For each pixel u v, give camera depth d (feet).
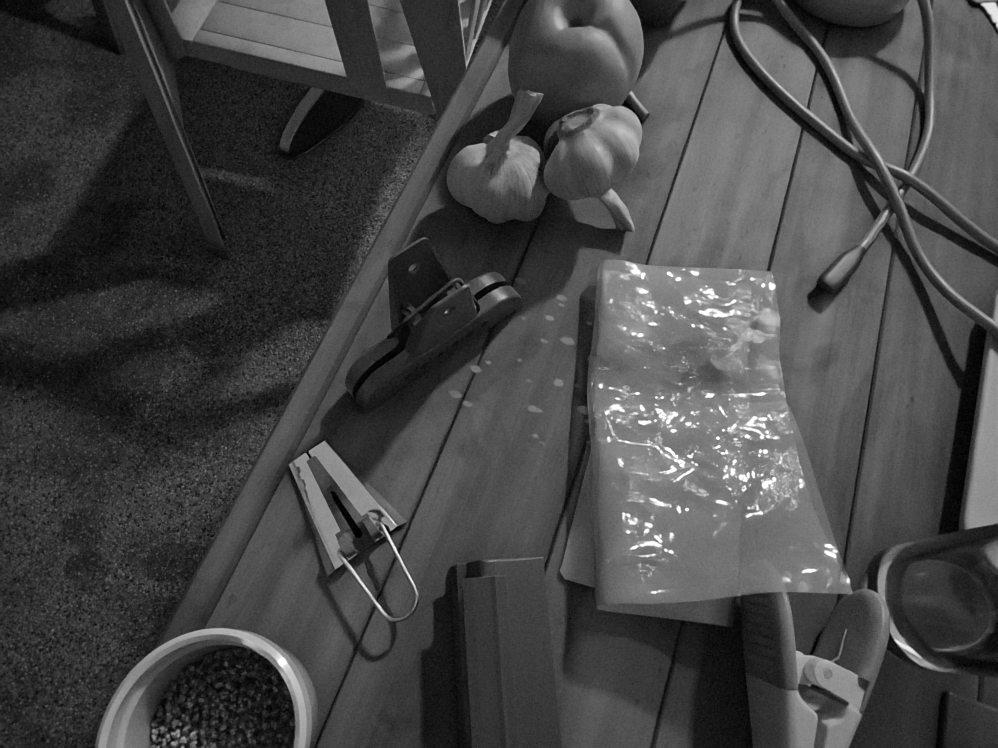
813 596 0.961
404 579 0.945
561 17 1.087
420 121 4.467
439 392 1.060
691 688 0.906
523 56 1.109
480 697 0.817
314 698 0.854
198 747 0.827
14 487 3.398
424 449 1.022
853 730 0.778
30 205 4.069
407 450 1.021
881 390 1.096
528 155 1.098
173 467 3.476
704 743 0.880
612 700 0.896
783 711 0.789
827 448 1.051
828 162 1.282
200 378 3.677
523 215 1.124
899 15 1.455
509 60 1.162
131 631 3.159
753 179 1.257
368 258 1.150
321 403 1.044
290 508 0.978
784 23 1.429
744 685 0.910
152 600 3.217
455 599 0.922
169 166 4.230
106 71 4.517
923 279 1.185
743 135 1.299
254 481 0.990
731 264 1.180
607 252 1.178
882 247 1.209
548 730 0.831
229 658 0.877
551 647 0.874
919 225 1.232
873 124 1.326
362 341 1.089
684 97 1.331
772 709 0.815
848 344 1.127
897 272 1.189
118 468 3.461
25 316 3.776
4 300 3.809
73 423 3.544
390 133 4.415
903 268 1.193
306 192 4.198
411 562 0.954
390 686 0.890
